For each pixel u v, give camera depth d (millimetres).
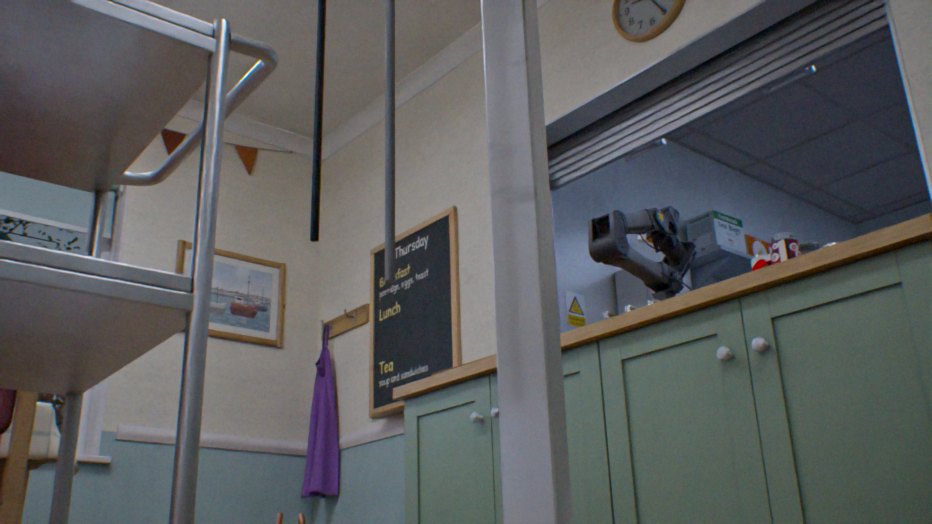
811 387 1902
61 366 1193
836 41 2737
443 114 3997
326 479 4006
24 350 1116
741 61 2969
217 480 3906
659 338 2235
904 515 1701
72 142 1312
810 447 1876
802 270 1934
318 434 4068
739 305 2074
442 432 2840
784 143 4903
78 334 1058
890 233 1799
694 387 2133
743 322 2062
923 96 2292
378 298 4070
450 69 4013
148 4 1075
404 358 3813
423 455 2892
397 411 3729
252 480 4010
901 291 1795
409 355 3789
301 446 4197
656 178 4634
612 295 4112
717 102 3046
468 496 2680
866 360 1821
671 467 2136
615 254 2309
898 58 2363
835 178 5335
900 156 5079
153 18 1073
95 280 935
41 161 1365
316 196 430
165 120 1260
